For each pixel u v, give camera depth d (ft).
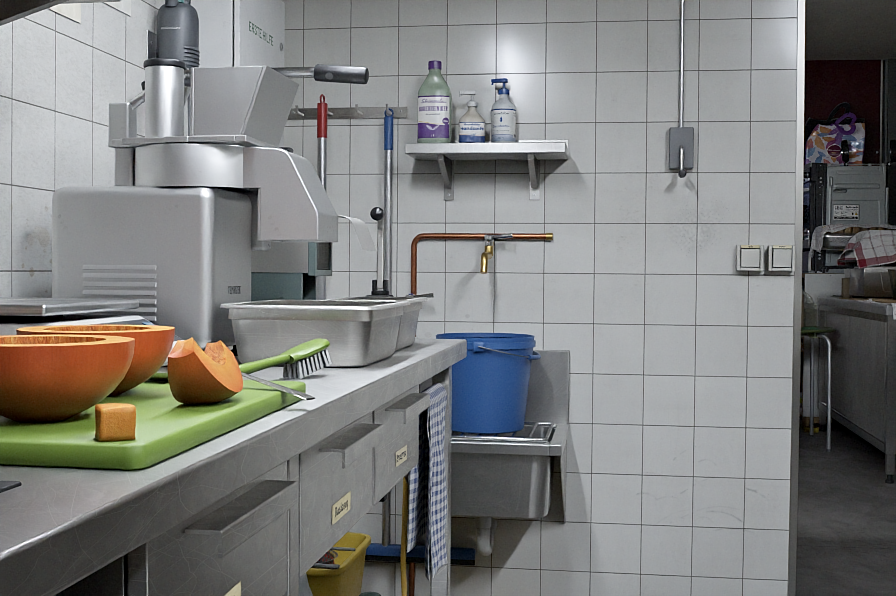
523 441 9.567
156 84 6.031
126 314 5.912
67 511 2.299
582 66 10.663
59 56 6.718
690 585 10.639
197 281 5.846
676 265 10.579
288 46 11.100
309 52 11.069
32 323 4.787
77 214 5.939
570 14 10.666
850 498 16.716
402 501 10.709
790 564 10.481
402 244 10.978
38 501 2.393
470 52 10.823
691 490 10.614
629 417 10.685
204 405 3.587
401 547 10.706
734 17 10.433
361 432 4.914
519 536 10.879
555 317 10.768
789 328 10.434
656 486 10.663
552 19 10.694
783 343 10.447
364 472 5.293
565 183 10.718
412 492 7.080
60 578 2.156
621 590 10.741
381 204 10.999
